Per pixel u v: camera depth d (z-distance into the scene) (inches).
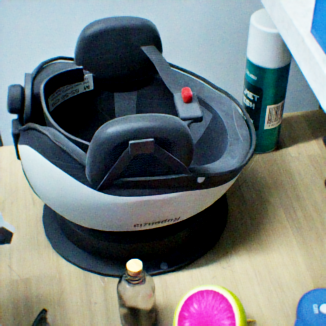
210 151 29.26
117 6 32.65
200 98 29.71
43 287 27.85
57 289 27.78
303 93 39.15
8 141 37.61
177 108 25.71
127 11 32.96
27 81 24.53
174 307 27.12
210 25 34.49
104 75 29.05
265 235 30.04
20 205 31.45
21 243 29.68
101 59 28.41
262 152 34.03
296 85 38.60
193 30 34.53
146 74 29.46
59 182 24.32
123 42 27.99
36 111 26.62
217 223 30.19
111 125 22.49
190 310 25.15
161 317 26.75
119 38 27.81
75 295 27.56
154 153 23.15
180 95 26.17
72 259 28.69
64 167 23.86
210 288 24.86
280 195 31.93
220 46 35.59
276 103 31.79
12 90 24.74
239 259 29.00
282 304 27.19
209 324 24.47
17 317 26.69
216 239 29.60
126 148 22.90
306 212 31.09
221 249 29.44
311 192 32.08
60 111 29.02
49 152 23.95
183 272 28.48
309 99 39.59
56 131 24.35
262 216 30.91
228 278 28.23
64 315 26.80
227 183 26.10
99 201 24.48
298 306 26.36
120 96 30.22
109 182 23.83
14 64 33.95
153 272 28.18
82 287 27.87
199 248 29.12
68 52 34.07
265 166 33.47
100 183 23.85
